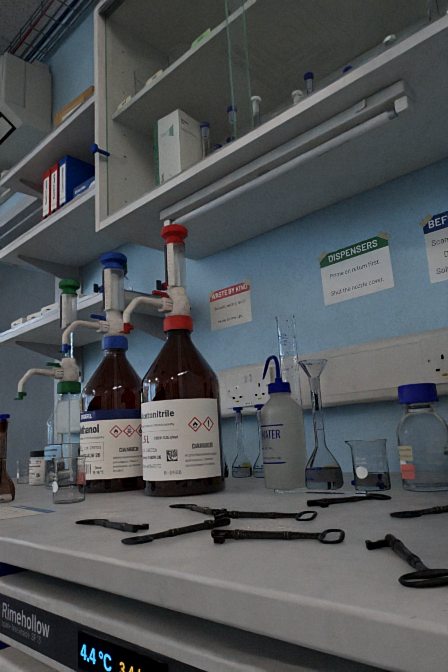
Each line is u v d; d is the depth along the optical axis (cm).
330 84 79.9
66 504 77.7
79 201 144.2
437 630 21.6
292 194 111.2
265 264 130.1
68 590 54.1
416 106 83.4
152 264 163.8
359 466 71.9
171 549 40.1
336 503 60.2
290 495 71.7
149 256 165.4
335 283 114.8
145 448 83.3
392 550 35.3
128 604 48.1
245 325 132.7
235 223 124.4
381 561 32.5
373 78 76.2
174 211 111.4
